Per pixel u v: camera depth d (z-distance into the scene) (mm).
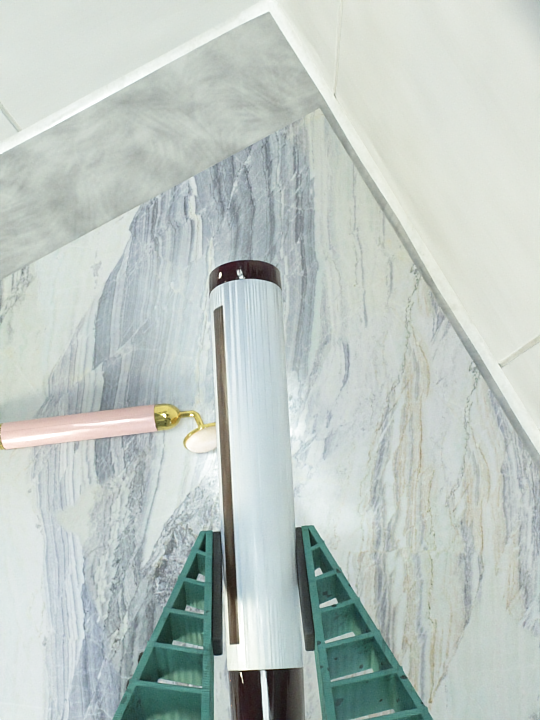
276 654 173
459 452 486
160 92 548
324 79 532
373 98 458
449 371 495
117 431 494
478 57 315
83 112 551
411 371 497
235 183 530
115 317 521
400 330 503
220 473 193
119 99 550
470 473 483
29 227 540
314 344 506
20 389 519
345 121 530
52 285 529
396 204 517
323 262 515
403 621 472
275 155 531
